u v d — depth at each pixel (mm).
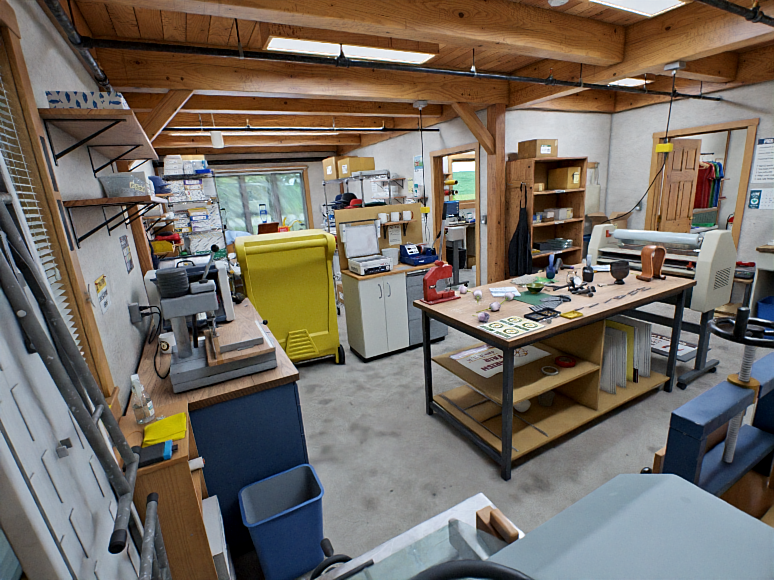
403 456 2395
